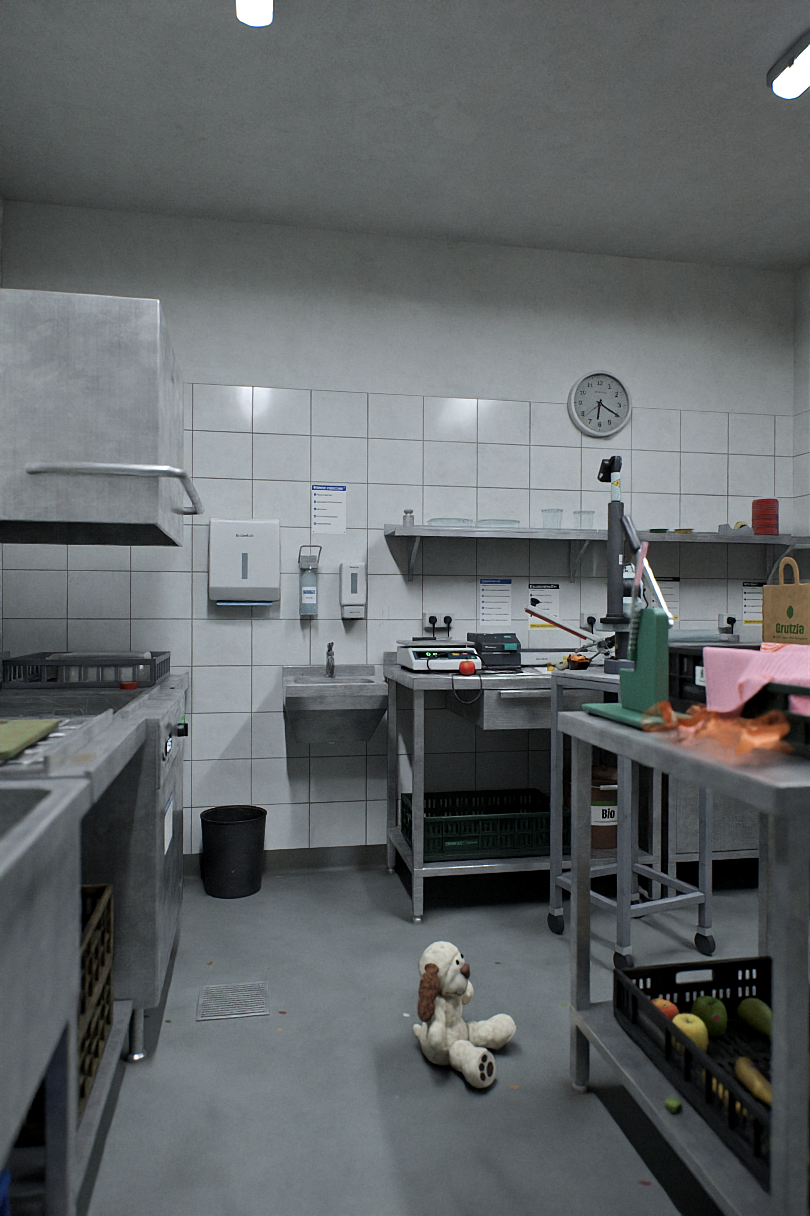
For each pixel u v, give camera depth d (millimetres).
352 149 2834
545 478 3619
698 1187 1562
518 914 2961
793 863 1124
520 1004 2284
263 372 3386
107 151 2853
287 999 2308
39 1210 1233
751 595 3808
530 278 3600
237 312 3365
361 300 3460
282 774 3412
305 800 3430
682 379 3739
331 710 3071
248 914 2949
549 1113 1790
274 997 2319
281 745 3410
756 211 3260
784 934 1132
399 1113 1787
